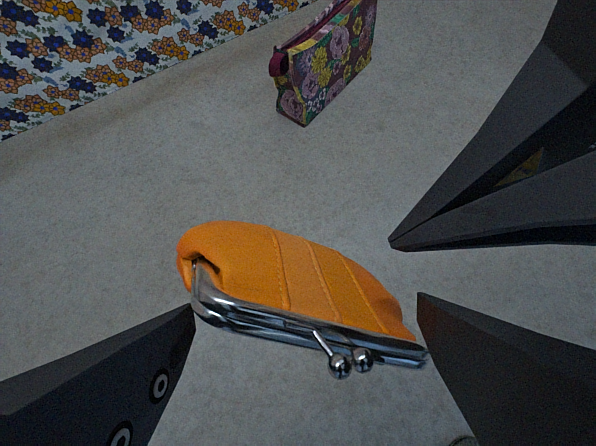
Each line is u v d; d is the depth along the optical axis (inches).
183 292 16.49
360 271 5.13
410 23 23.87
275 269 3.94
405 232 3.62
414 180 18.26
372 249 16.72
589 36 2.37
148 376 3.02
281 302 3.37
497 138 2.94
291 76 16.83
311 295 3.75
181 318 3.66
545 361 2.09
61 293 16.94
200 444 13.65
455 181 3.21
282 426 13.70
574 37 2.47
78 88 21.70
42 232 18.59
